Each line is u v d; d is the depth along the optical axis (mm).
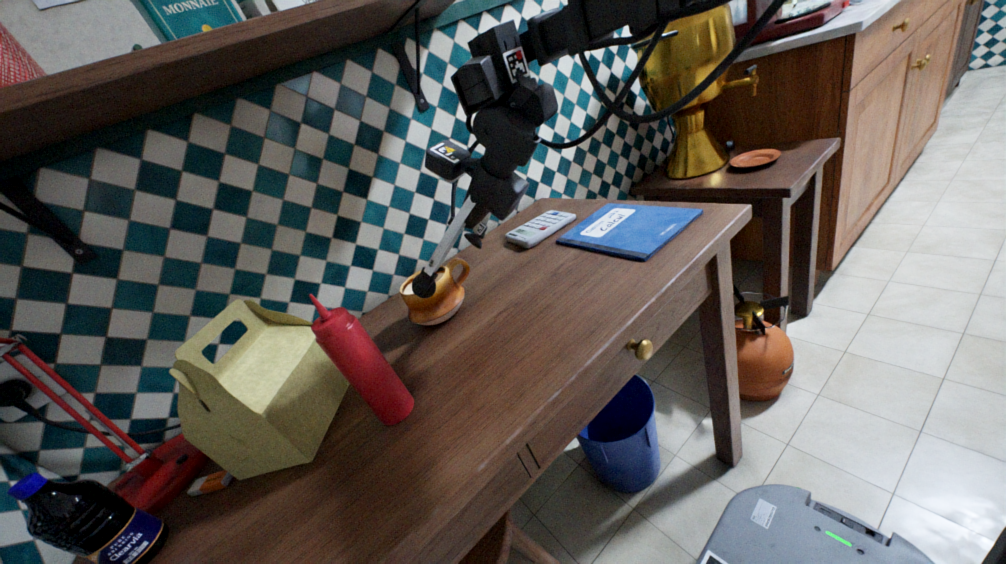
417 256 890
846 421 970
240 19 511
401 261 870
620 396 1096
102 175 564
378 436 490
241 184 664
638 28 317
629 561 894
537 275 690
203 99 606
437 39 803
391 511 389
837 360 1114
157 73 440
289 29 488
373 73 746
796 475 913
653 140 1302
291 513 437
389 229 836
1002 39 2194
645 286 545
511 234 852
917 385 979
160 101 546
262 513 453
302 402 512
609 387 567
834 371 1090
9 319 544
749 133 1222
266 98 657
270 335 558
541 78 978
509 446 411
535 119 433
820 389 1062
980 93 2072
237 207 669
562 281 641
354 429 520
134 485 568
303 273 755
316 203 740
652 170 1337
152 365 650
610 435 1180
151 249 615
